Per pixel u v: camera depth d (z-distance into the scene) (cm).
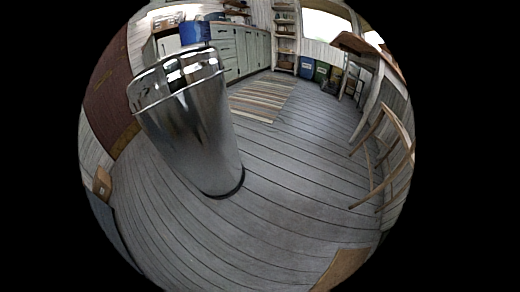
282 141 66.5
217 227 36.2
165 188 47.9
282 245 28.8
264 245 29.9
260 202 43.6
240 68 128.8
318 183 45.6
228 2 70.8
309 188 44.8
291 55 163.8
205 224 36.9
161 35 36.7
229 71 115.4
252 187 48.7
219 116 22.2
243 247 29.8
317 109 90.1
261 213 40.1
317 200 39.9
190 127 17.7
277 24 121.5
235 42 97.5
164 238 27.6
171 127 15.6
